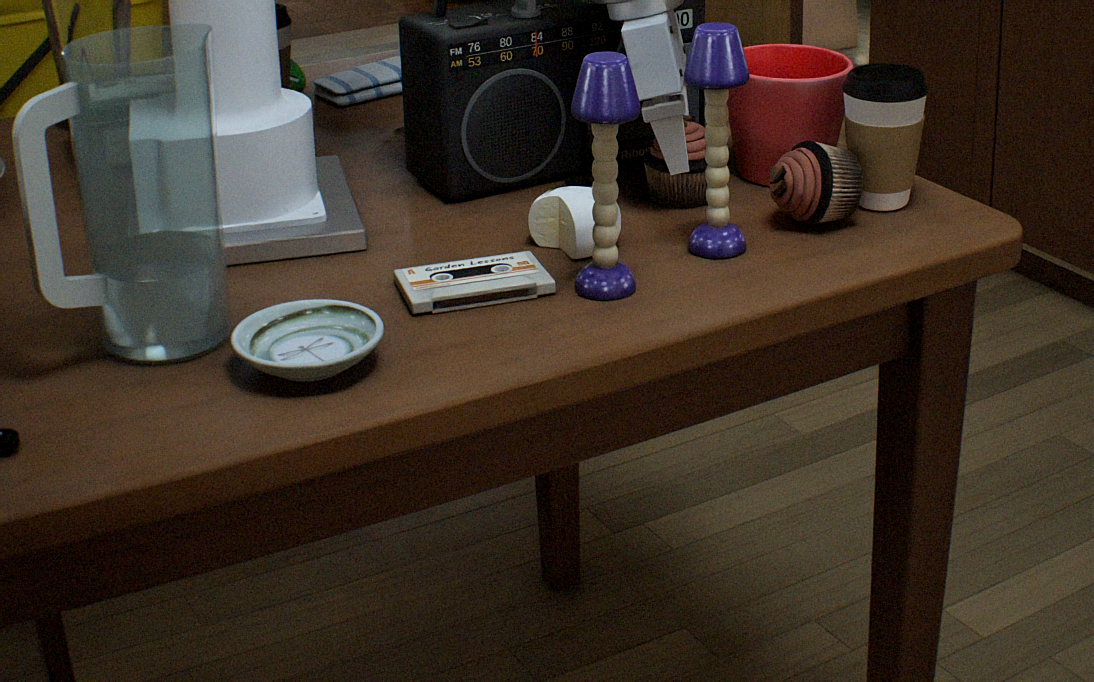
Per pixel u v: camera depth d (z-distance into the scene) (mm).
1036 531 1992
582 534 2008
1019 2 2614
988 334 2567
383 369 957
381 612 1835
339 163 1272
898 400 1220
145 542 884
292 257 1122
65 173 1298
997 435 2242
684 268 1107
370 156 1340
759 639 1786
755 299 1056
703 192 1219
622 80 1016
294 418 895
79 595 868
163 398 914
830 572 1918
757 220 1194
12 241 1150
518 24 1223
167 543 893
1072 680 1687
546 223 1139
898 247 1140
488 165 1234
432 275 1072
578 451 1046
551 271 1103
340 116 1448
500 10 1263
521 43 1224
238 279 1087
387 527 2019
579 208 1116
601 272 1059
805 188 1152
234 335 947
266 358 949
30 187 887
